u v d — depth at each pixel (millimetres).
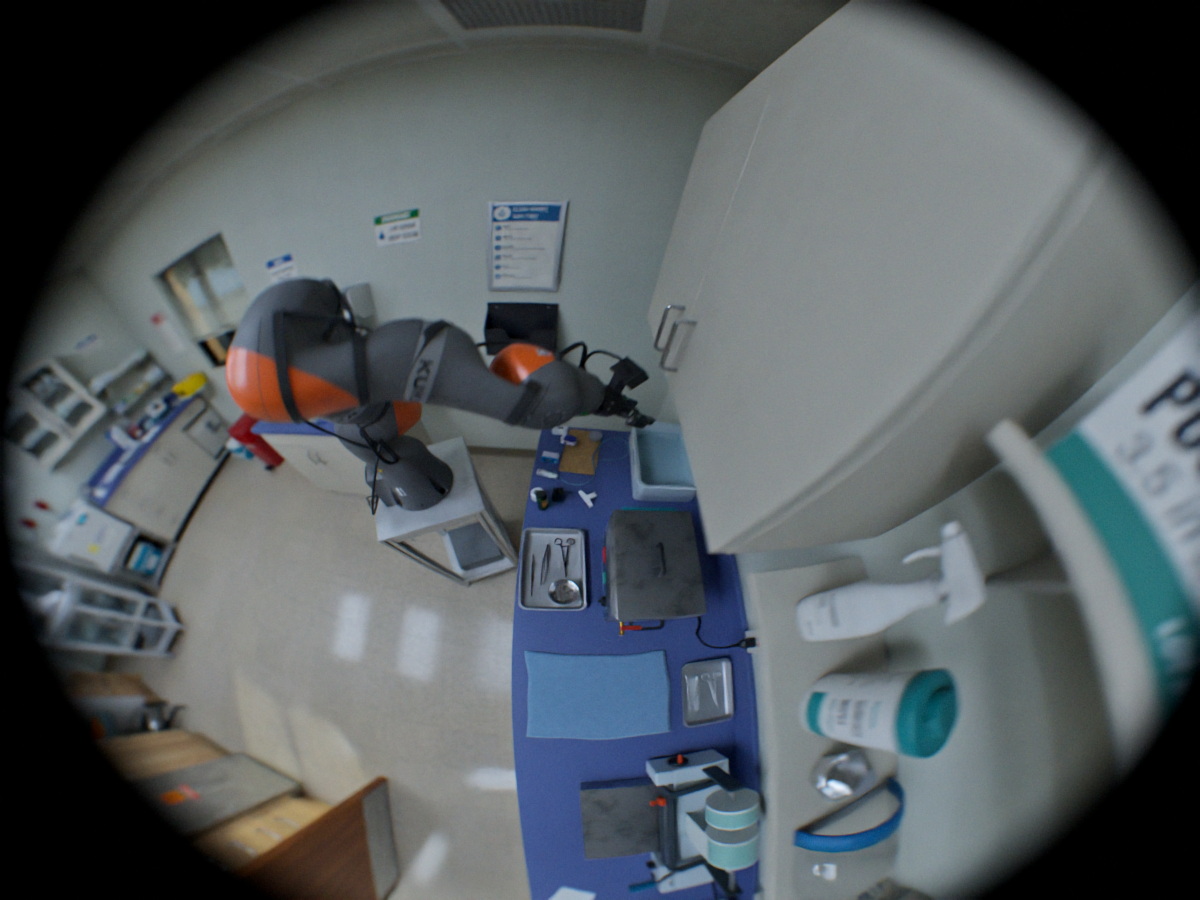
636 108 327
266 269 486
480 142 389
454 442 969
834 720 153
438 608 1283
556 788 325
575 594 721
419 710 833
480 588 1427
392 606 1203
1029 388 71
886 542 331
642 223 785
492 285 973
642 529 660
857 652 258
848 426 138
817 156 85
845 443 140
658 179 607
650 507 974
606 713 511
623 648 652
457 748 733
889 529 321
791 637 276
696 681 593
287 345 152
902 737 79
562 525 876
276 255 459
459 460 922
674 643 677
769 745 179
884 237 79
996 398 86
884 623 179
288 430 862
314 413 214
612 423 1843
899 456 142
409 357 262
